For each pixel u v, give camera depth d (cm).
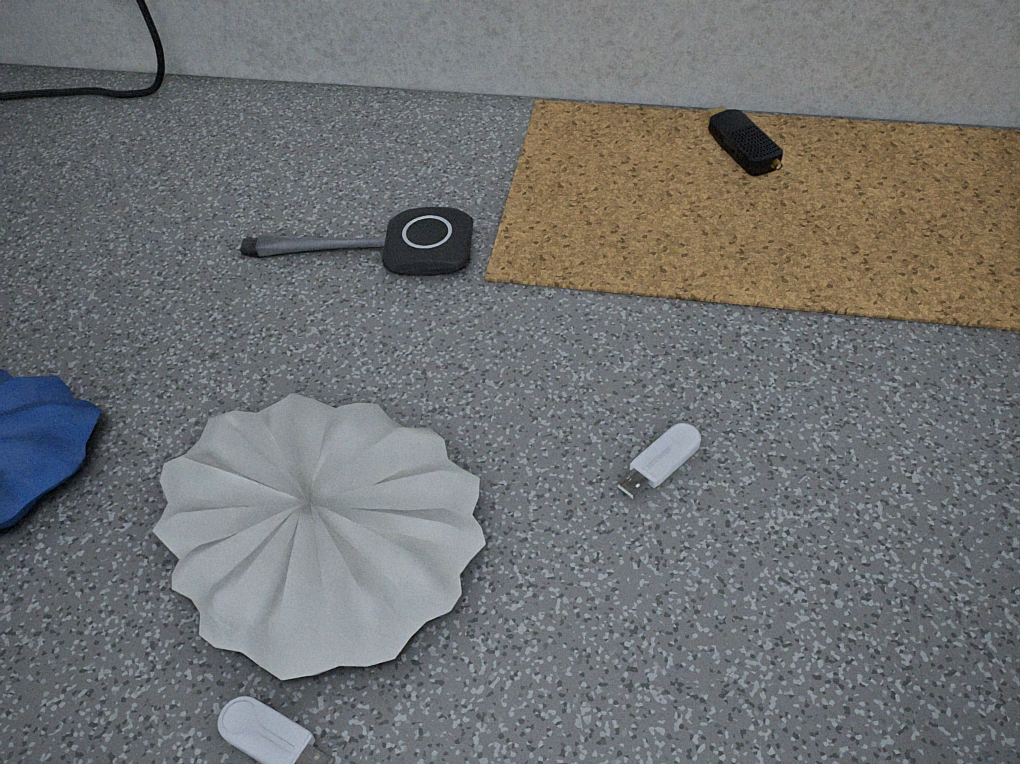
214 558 43.9
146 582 46.5
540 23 69.5
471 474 48.2
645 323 56.9
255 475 47.5
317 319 58.4
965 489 48.0
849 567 45.3
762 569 45.5
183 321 58.8
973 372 53.2
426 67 74.3
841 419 51.4
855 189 64.1
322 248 62.1
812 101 70.4
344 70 75.9
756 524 47.2
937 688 41.2
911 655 42.3
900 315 56.0
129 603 45.8
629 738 40.4
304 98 75.4
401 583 42.7
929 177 64.7
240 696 42.4
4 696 42.9
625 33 68.9
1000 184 63.8
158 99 76.3
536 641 43.5
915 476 48.7
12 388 52.0
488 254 61.8
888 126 68.8
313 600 41.7
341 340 57.1
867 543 46.2
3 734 41.7
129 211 66.5
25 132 73.9
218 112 74.6
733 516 47.5
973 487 48.1
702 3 66.1
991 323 55.2
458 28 71.1
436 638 43.8
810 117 70.0
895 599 44.1
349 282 60.5
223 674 43.1
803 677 41.8
